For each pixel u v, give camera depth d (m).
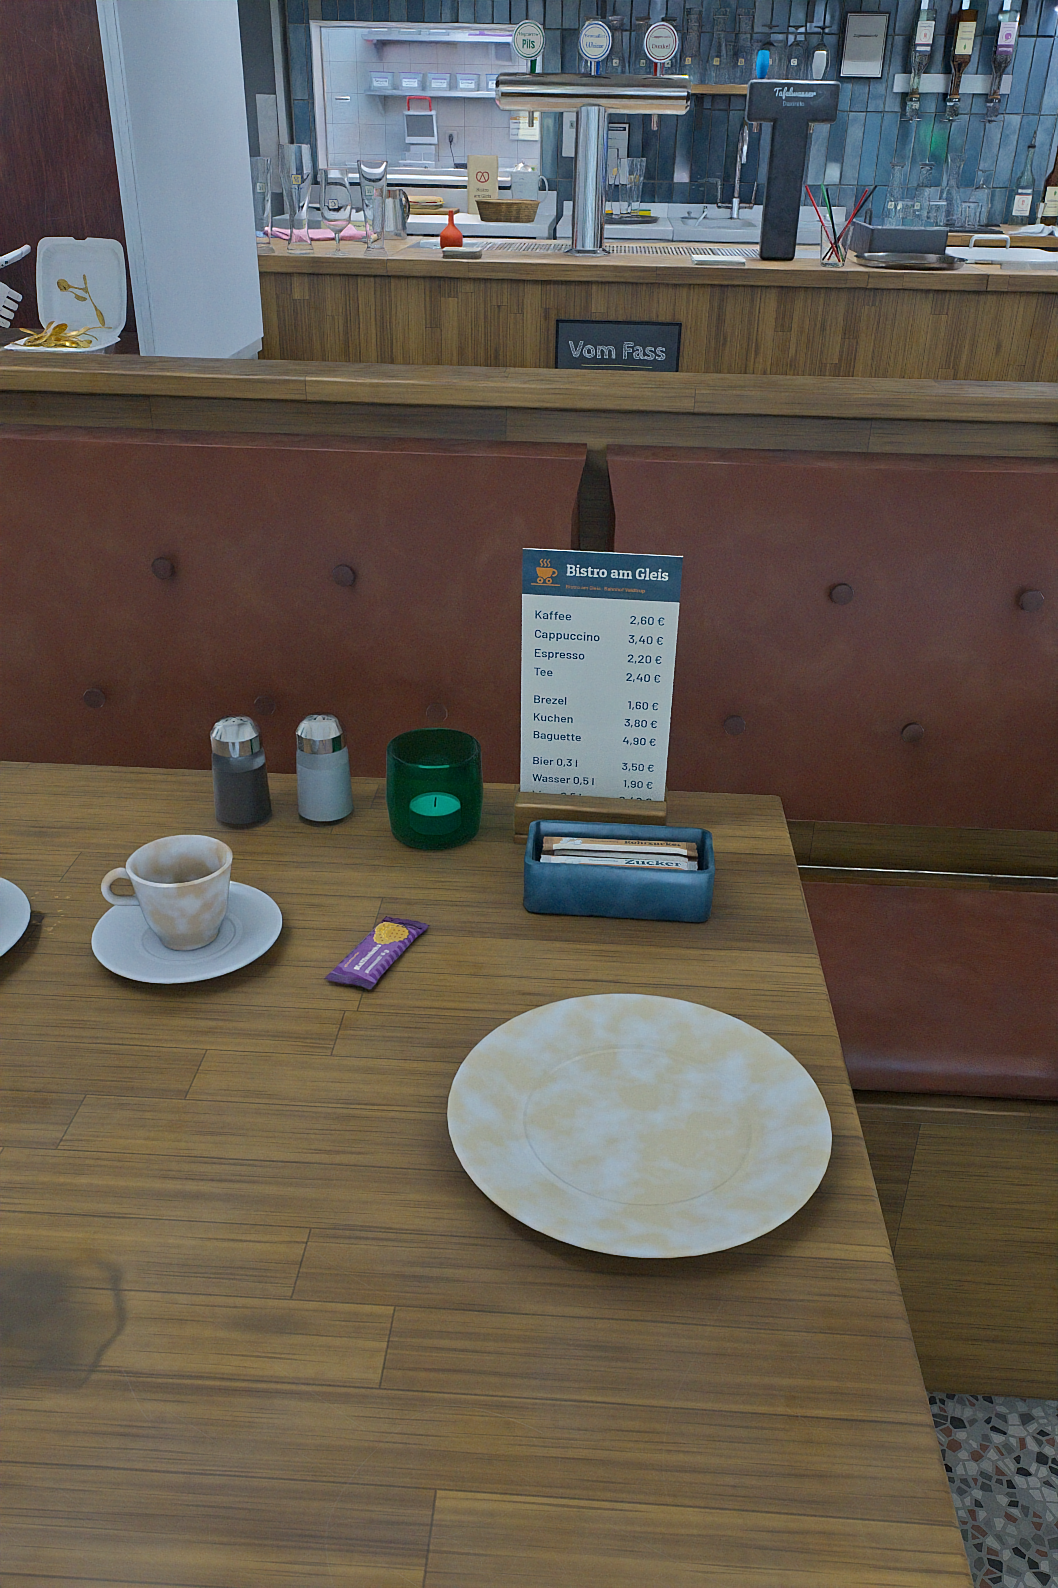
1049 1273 1.306
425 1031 0.737
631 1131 0.655
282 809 0.973
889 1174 1.257
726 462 1.256
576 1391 0.529
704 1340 0.553
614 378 1.318
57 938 0.814
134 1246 0.593
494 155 5.057
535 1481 0.494
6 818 0.952
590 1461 0.502
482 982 0.781
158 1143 0.653
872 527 1.282
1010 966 1.293
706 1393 0.530
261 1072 0.703
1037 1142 1.227
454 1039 0.731
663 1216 0.601
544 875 0.833
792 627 1.332
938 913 1.379
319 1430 0.512
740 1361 0.544
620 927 0.838
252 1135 0.659
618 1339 0.552
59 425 1.344
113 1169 0.636
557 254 3.341
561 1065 0.699
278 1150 0.650
